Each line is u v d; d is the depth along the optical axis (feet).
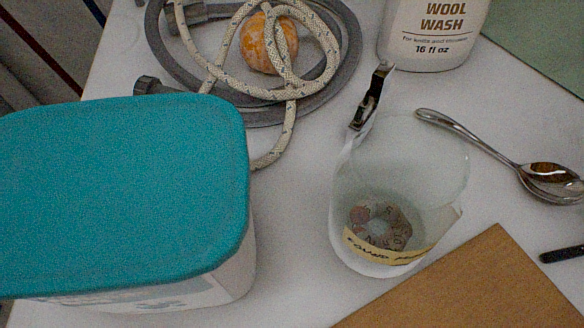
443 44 1.288
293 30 1.338
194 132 0.731
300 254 1.098
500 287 1.016
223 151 0.706
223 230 0.626
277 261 1.091
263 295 1.046
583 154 1.219
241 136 0.710
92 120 0.756
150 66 1.498
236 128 0.720
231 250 0.607
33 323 1.036
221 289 0.831
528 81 1.377
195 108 0.760
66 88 3.179
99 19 2.148
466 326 0.972
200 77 1.457
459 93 1.363
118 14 1.662
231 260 0.694
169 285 0.674
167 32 1.591
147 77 1.323
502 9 1.487
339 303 1.027
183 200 0.660
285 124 1.258
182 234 0.629
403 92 1.377
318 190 1.197
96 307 0.839
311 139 1.293
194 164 0.695
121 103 0.763
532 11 1.469
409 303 1.006
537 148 1.237
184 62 1.500
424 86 1.387
